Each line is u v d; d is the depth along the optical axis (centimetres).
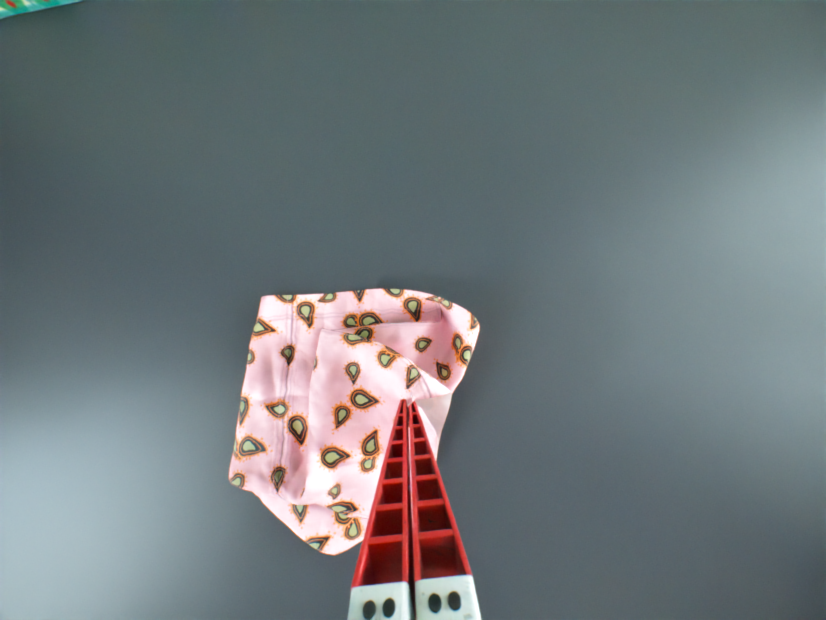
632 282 24.2
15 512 22.6
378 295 23.0
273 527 22.6
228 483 22.9
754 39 25.8
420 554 9.9
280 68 25.4
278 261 24.2
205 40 25.6
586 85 25.4
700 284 24.2
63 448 23.0
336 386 20.9
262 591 22.3
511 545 22.6
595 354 23.7
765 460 23.2
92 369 23.4
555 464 23.1
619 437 23.2
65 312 23.8
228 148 24.9
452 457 23.1
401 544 10.0
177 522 22.6
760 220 24.6
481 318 23.9
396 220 24.5
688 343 23.8
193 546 22.5
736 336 23.9
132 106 25.1
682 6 26.0
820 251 24.4
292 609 22.2
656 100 25.3
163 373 23.4
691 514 22.8
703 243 24.4
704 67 25.6
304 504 19.7
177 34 25.6
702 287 24.2
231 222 24.4
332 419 20.7
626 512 22.8
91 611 22.1
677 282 24.2
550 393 23.5
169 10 25.8
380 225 24.4
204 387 23.4
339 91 25.3
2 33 25.5
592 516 22.8
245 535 22.6
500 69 25.5
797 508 22.9
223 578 22.3
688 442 23.2
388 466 13.9
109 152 24.8
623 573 22.5
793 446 23.3
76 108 25.1
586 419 23.3
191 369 23.5
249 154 24.8
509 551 22.6
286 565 22.4
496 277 24.1
